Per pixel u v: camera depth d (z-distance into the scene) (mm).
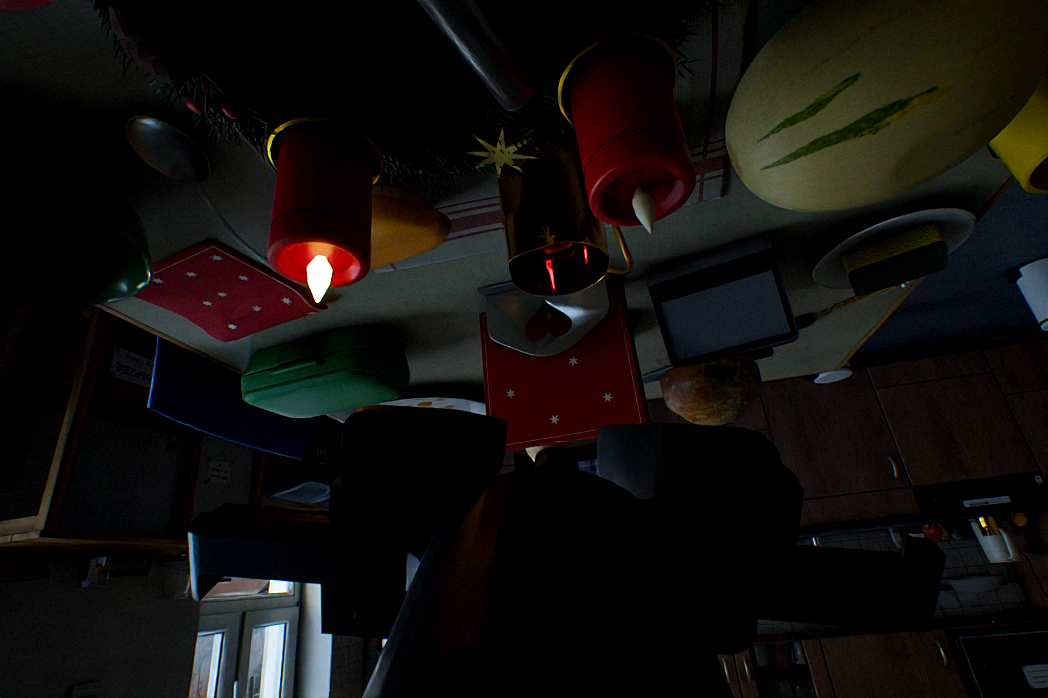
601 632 65
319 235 245
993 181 496
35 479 1817
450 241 496
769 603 117
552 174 367
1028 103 326
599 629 65
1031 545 2858
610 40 242
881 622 117
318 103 281
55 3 277
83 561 1757
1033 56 250
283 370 626
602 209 246
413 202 375
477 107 305
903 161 272
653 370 878
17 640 1685
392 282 555
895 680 2692
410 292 577
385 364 640
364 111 290
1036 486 2677
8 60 302
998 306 2702
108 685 1933
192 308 559
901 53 250
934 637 2724
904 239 531
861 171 278
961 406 2889
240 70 260
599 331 574
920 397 2949
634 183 237
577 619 66
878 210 520
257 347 662
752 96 296
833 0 274
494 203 453
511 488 104
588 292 555
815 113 272
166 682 2157
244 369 718
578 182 370
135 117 331
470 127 311
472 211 460
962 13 243
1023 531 2830
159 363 647
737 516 121
